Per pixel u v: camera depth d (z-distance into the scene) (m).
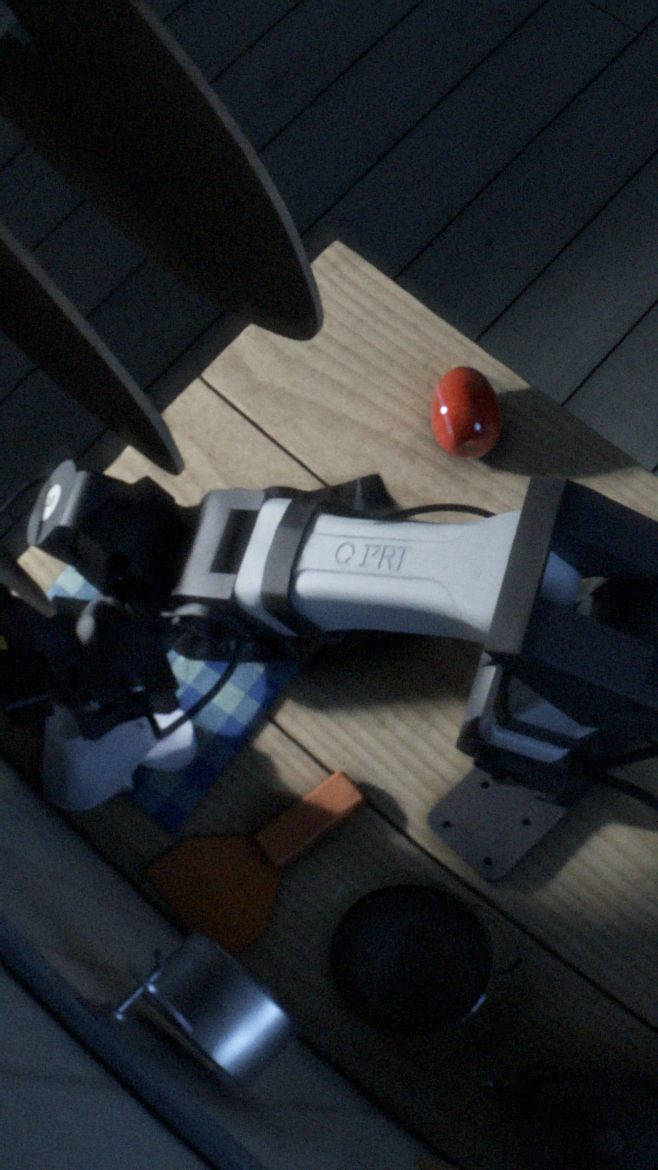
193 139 0.358
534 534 0.784
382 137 2.396
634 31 2.493
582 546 0.794
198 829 1.109
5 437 2.140
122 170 0.439
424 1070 1.017
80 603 0.992
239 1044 0.627
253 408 1.292
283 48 2.484
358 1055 1.022
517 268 2.279
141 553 0.906
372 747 1.146
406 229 2.313
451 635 0.833
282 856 1.086
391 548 0.826
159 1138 0.473
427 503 1.249
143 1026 0.636
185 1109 0.499
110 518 0.894
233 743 1.142
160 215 0.446
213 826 1.111
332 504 0.884
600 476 1.261
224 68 2.466
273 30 2.503
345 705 1.163
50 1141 0.377
